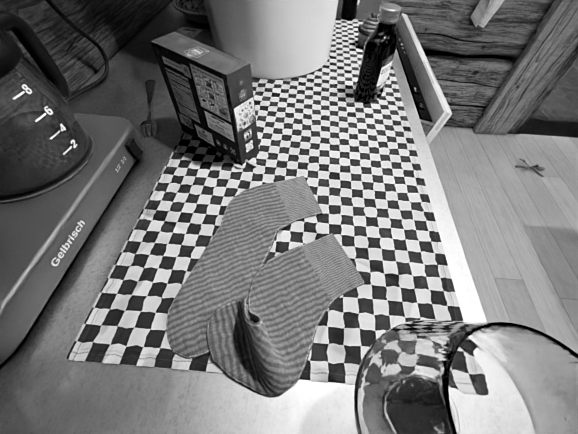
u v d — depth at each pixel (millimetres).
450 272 303
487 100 1827
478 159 1804
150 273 290
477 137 1945
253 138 379
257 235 316
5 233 262
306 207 345
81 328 255
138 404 223
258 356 217
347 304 277
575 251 1401
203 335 252
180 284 284
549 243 1425
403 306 278
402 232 332
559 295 1256
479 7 1402
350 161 405
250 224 324
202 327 256
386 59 440
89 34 519
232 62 304
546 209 1564
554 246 1415
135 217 333
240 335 251
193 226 327
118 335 253
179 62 323
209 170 384
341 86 532
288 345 249
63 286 280
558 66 1611
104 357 242
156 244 311
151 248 308
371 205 356
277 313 266
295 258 302
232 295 274
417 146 432
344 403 228
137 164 388
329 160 404
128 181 368
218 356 241
